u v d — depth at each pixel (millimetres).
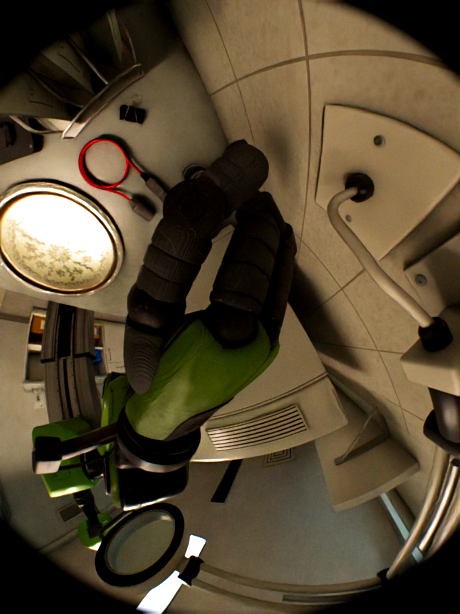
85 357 406
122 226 204
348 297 147
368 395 170
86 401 317
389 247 57
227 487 689
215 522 342
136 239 246
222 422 209
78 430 190
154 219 232
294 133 64
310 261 202
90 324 509
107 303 346
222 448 190
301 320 512
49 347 304
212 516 399
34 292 149
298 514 287
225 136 142
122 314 432
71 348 374
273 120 65
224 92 61
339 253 124
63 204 101
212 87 60
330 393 167
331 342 285
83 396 320
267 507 414
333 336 258
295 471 677
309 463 696
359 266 103
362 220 67
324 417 158
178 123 102
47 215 91
